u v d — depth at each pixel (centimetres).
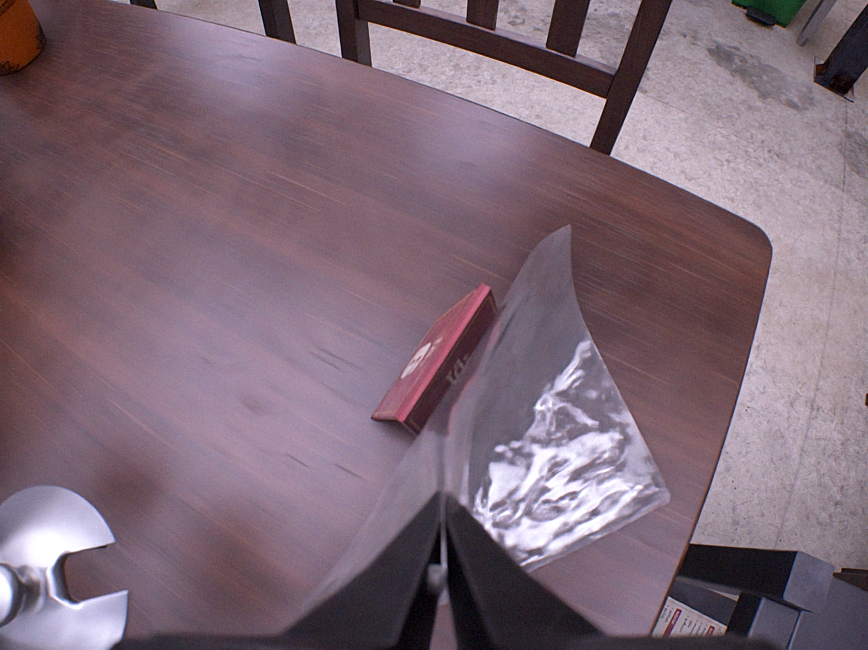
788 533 87.6
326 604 7.0
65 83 34.4
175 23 36.3
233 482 23.0
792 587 24.6
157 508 22.5
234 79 33.1
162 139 31.2
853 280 108.6
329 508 22.6
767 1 140.0
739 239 27.6
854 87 135.8
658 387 24.4
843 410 96.6
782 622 25.5
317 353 25.4
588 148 30.1
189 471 23.2
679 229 27.9
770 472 92.5
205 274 27.2
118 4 38.3
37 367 25.3
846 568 82.4
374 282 26.9
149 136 31.4
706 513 90.2
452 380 19.1
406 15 59.7
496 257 27.3
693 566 37.0
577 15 50.0
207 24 35.9
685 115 128.0
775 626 25.4
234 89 32.7
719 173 120.5
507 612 6.8
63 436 23.8
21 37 33.6
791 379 99.8
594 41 139.3
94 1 38.9
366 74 32.8
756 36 143.3
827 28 147.8
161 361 25.4
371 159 30.0
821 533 87.0
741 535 88.1
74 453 23.5
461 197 28.8
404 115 31.3
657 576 21.1
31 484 22.8
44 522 13.5
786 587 24.6
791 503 89.8
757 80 134.6
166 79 33.6
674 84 132.6
